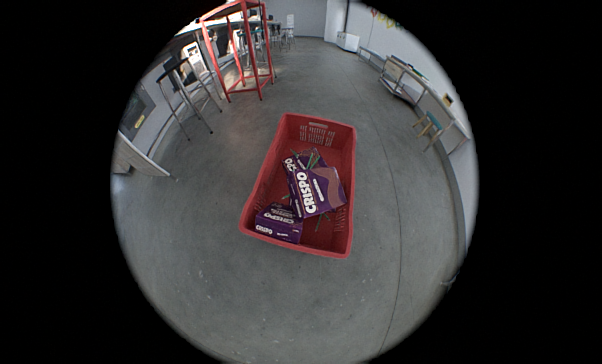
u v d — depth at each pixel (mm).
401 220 573
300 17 3485
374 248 528
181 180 702
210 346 224
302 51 2064
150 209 599
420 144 834
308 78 1220
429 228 523
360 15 1186
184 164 758
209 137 851
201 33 477
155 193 660
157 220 569
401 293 385
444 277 310
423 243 490
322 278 488
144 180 721
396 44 845
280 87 1116
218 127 892
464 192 425
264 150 770
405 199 623
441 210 559
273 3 2352
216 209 623
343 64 1634
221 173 713
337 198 451
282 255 538
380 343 230
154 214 586
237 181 689
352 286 458
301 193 401
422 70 650
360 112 945
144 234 501
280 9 2866
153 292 298
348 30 2325
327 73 1327
